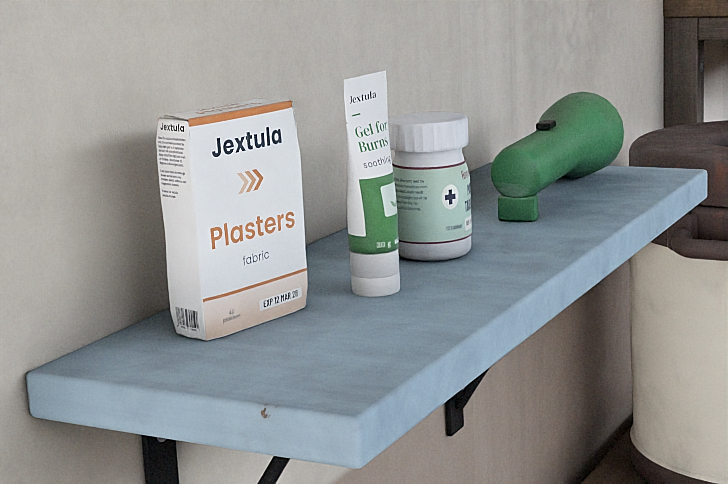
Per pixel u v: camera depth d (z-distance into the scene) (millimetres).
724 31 1440
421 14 944
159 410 576
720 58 1701
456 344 616
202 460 741
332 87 841
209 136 623
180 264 637
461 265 754
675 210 919
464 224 765
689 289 1149
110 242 659
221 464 758
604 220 845
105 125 650
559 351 1242
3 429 602
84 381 594
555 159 868
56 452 634
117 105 657
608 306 1362
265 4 768
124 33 658
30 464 619
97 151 646
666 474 1208
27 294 610
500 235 820
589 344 1317
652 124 1457
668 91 1482
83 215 640
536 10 1136
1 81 586
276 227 662
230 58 740
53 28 613
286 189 664
